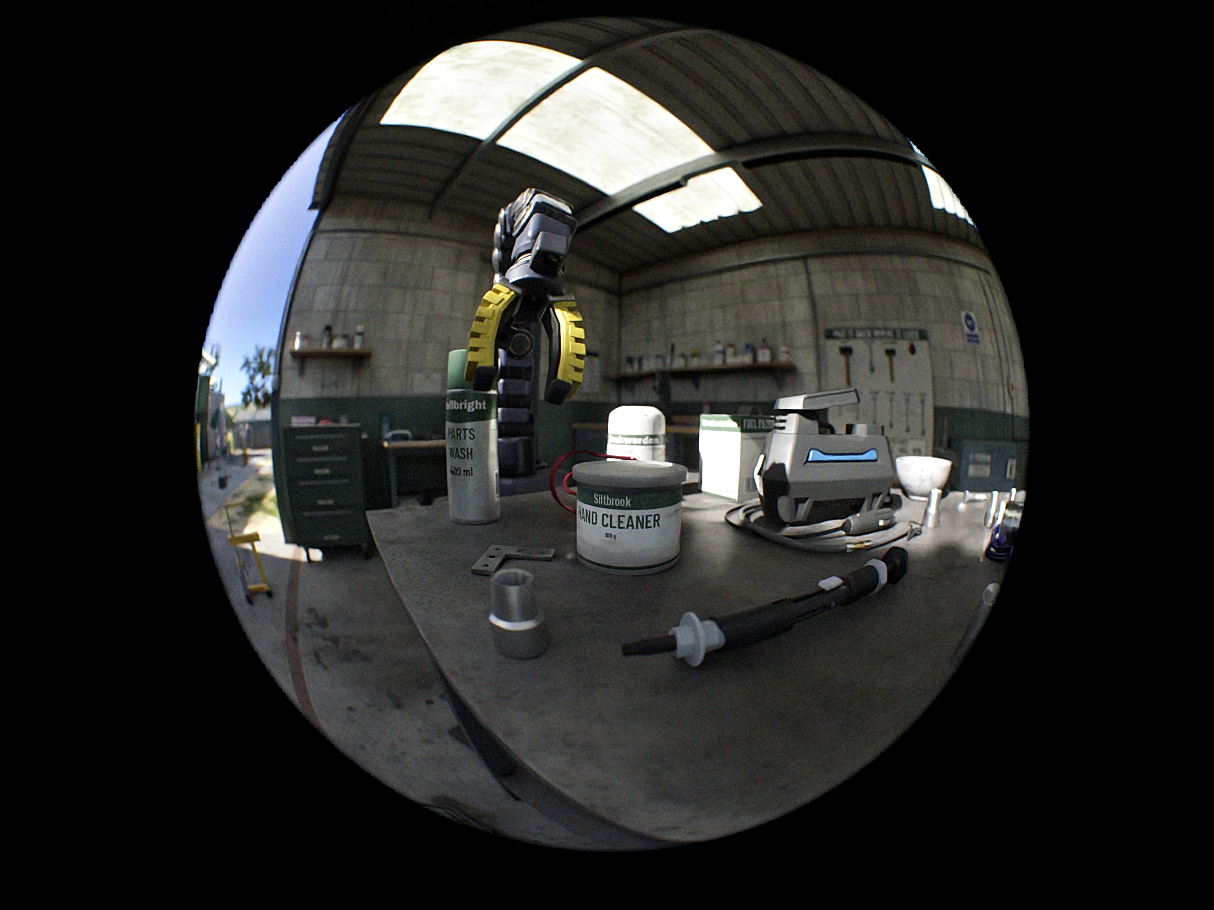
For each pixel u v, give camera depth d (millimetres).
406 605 183
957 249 1091
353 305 2002
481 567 256
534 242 250
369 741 380
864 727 56
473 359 197
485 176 2054
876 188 1344
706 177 2036
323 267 1698
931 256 1428
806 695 102
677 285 3459
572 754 84
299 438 1469
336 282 1836
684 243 3178
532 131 1545
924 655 79
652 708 116
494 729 93
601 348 3881
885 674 88
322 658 693
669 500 276
